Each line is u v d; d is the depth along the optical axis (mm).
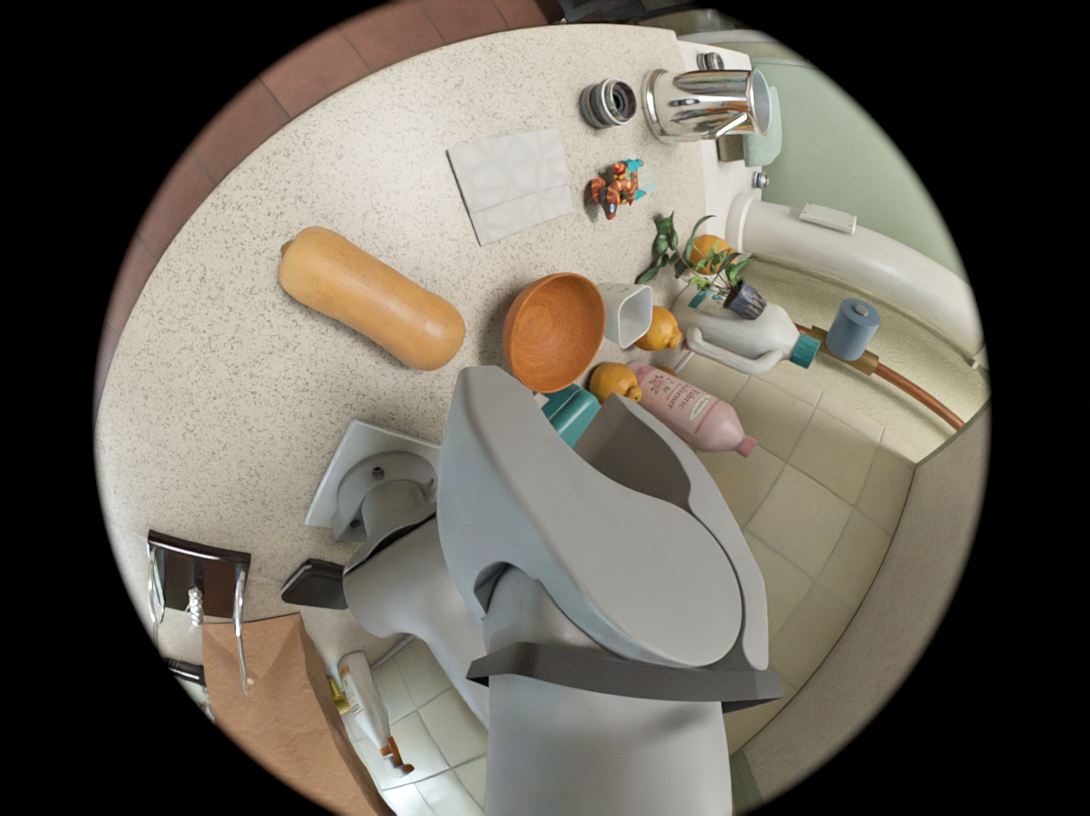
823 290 518
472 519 72
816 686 178
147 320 69
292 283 110
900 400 318
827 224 318
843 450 346
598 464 134
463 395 83
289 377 160
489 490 61
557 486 60
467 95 123
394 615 156
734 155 334
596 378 367
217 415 131
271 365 148
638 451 112
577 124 178
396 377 217
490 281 224
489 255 210
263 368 144
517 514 53
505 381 97
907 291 239
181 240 67
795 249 403
